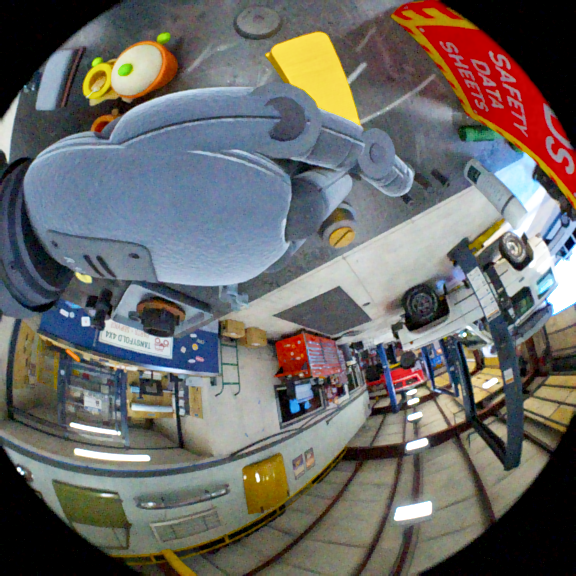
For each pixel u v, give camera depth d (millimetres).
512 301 1936
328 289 2538
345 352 6298
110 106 101
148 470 1041
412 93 138
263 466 2203
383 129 210
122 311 587
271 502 1709
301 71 117
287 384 3492
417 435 4629
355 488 2793
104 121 104
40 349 1589
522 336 1241
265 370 3760
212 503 1259
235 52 101
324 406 4888
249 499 1634
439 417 5018
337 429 4857
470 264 1808
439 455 2473
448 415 4671
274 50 89
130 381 2263
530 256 1288
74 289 409
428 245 1943
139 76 62
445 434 3051
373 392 16130
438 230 1698
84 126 99
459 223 1594
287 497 2124
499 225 1455
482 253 2368
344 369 5696
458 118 144
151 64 58
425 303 2845
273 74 138
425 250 2034
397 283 2760
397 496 1766
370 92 156
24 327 923
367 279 2467
